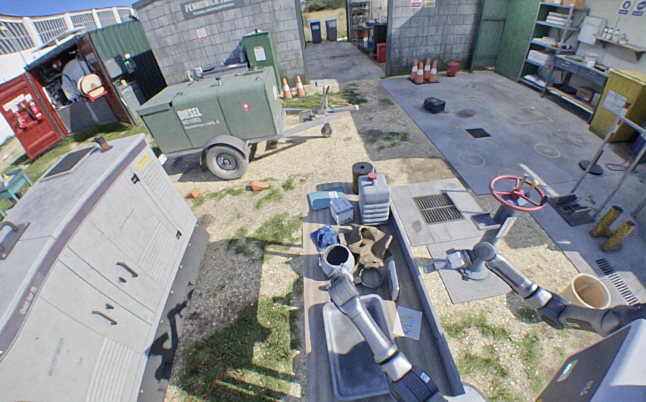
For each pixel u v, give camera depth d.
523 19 4.282
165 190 1.825
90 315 1.012
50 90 5.266
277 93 3.425
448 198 2.526
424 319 0.876
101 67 4.296
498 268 0.783
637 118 2.581
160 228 1.716
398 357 0.562
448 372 0.711
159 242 1.671
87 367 0.900
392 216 1.217
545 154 2.870
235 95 2.662
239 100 2.707
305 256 1.159
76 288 0.967
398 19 5.021
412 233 2.216
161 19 4.689
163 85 7.960
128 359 1.183
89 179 1.209
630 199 2.113
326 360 0.811
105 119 6.022
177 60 5.353
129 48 6.235
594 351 0.393
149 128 2.812
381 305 0.892
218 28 5.005
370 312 0.919
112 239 1.258
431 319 0.830
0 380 0.529
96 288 1.089
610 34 2.841
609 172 2.470
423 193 2.597
